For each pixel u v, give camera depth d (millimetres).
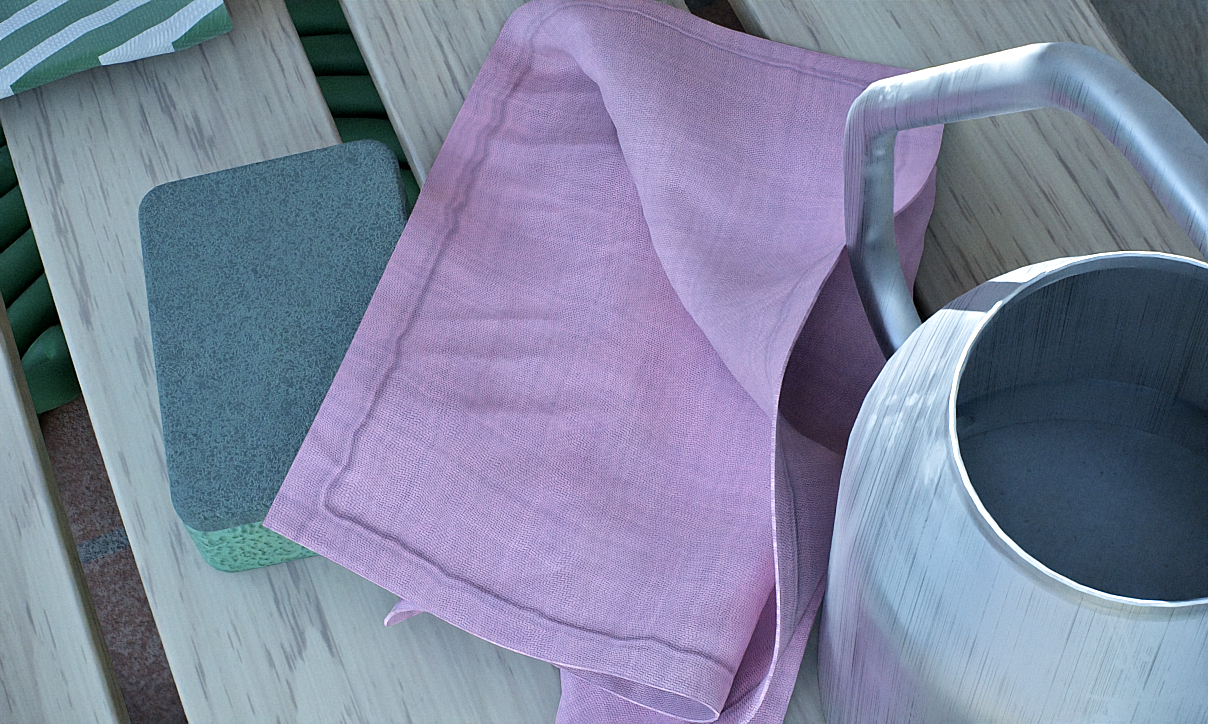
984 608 374
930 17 570
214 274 509
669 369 510
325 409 473
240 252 511
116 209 559
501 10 582
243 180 521
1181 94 657
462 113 556
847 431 495
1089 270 395
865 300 484
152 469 521
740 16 591
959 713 386
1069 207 538
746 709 462
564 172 542
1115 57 560
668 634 466
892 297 482
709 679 461
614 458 496
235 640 497
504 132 554
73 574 510
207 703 490
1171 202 316
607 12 552
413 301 498
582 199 536
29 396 549
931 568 381
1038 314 446
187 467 484
